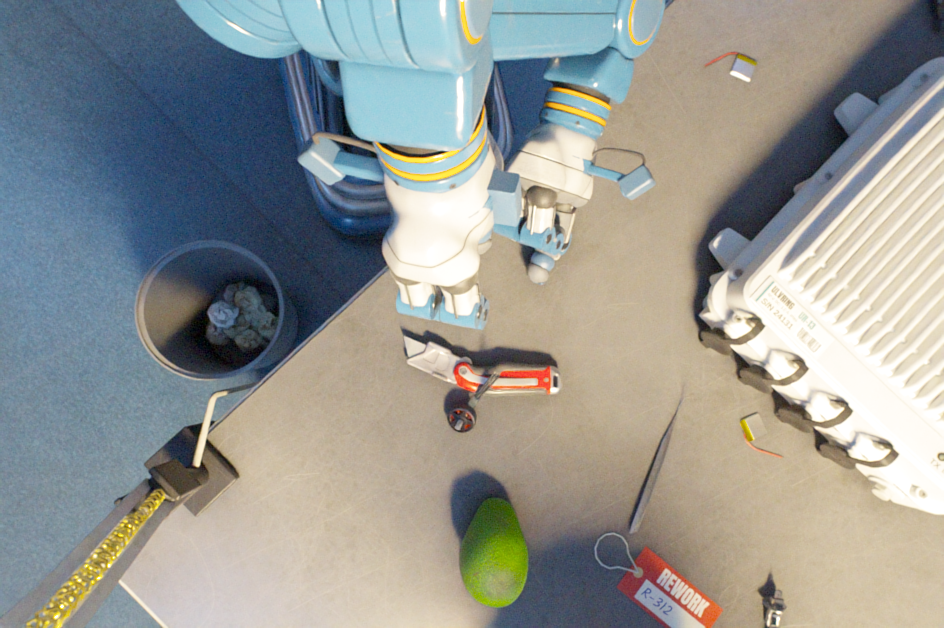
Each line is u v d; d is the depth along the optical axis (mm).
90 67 1450
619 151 545
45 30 1446
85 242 1421
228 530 601
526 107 1547
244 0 323
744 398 662
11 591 1360
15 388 1386
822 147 690
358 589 609
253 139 1475
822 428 641
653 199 667
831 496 664
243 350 1344
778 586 651
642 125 672
